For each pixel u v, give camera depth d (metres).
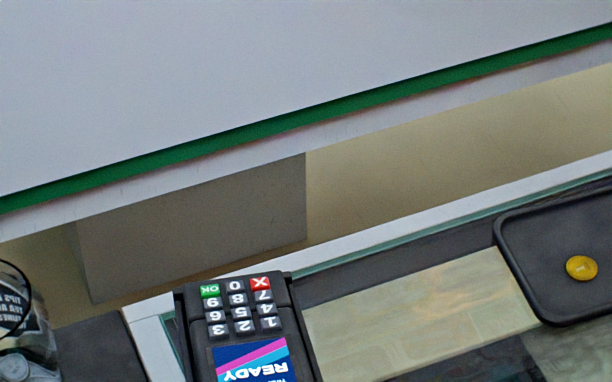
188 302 1.035
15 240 2.087
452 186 2.149
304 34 1.304
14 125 1.245
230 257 2.042
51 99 1.241
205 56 1.276
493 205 1.166
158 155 1.353
